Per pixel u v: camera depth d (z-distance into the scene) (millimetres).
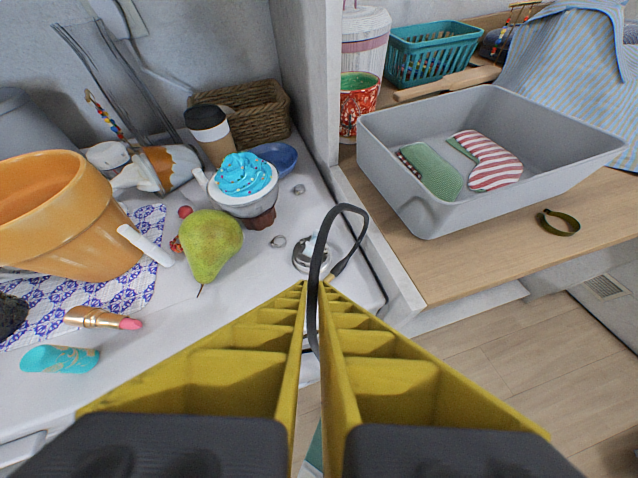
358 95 313
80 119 493
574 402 822
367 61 398
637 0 547
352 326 59
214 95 475
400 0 497
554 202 275
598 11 314
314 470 200
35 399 217
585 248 235
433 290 219
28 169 251
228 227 255
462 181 295
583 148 257
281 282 273
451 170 306
